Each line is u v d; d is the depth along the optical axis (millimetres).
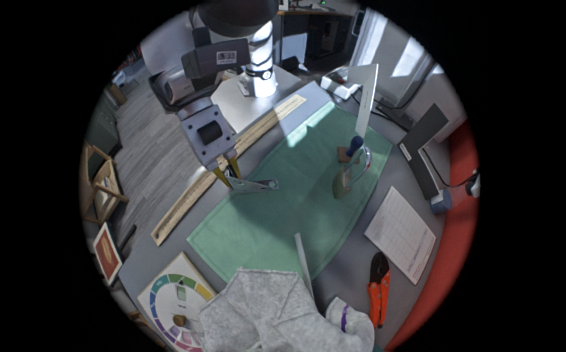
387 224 272
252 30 122
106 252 589
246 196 296
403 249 250
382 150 346
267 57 474
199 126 194
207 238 264
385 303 202
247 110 611
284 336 110
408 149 321
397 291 221
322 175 312
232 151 240
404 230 266
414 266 233
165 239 258
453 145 366
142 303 183
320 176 311
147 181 1158
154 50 104
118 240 921
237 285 231
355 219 282
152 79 125
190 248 256
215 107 200
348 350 63
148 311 178
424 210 288
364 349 61
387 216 278
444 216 280
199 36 65
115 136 1165
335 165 324
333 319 132
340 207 289
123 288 671
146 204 1077
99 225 862
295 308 159
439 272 201
